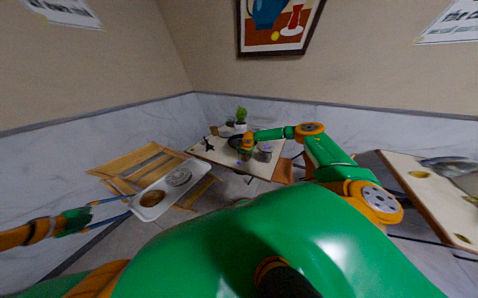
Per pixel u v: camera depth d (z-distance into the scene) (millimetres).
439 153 638
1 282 514
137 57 585
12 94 366
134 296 65
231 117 1096
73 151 533
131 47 551
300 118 801
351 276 70
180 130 1052
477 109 447
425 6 323
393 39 388
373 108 575
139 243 819
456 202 457
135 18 523
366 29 392
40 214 528
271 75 637
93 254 772
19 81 367
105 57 496
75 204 623
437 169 598
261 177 564
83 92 485
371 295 65
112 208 811
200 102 1087
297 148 1102
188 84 915
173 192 501
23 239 207
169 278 70
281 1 405
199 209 1011
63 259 685
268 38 502
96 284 91
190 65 786
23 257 540
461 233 373
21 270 552
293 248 83
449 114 486
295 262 78
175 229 106
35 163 458
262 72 642
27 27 344
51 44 385
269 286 55
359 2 356
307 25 428
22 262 544
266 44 522
